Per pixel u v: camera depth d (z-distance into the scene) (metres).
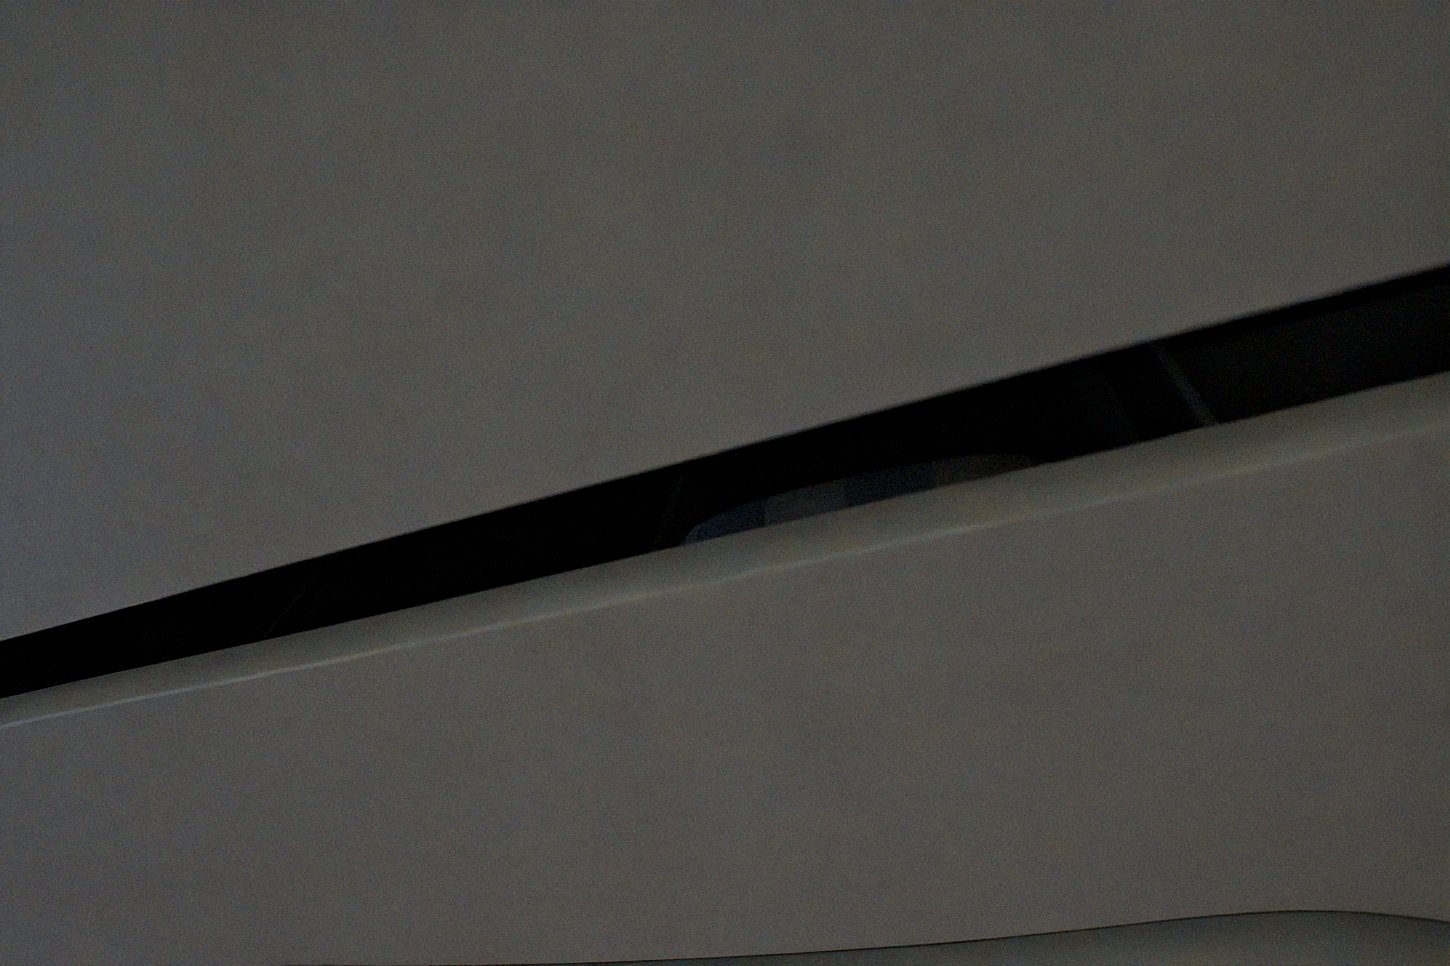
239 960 0.354
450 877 0.281
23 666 0.329
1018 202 0.136
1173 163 0.129
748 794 0.232
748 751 0.222
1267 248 0.134
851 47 0.127
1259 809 0.207
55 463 0.201
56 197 0.160
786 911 0.262
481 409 0.174
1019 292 0.144
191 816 0.289
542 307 0.159
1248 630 0.177
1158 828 0.216
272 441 0.187
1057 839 0.224
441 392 0.173
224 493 0.198
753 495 0.307
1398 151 0.123
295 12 0.135
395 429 0.180
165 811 0.290
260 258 0.162
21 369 0.186
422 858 0.277
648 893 0.268
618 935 0.286
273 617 0.304
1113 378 0.310
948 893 0.245
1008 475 0.183
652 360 0.162
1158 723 0.195
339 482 0.190
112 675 0.275
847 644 0.196
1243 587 0.171
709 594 0.193
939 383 0.156
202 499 0.200
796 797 0.230
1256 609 0.173
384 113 0.143
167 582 0.219
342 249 0.158
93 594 0.227
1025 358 0.151
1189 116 0.125
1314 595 0.169
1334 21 0.115
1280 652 0.179
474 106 0.140
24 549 0.221
